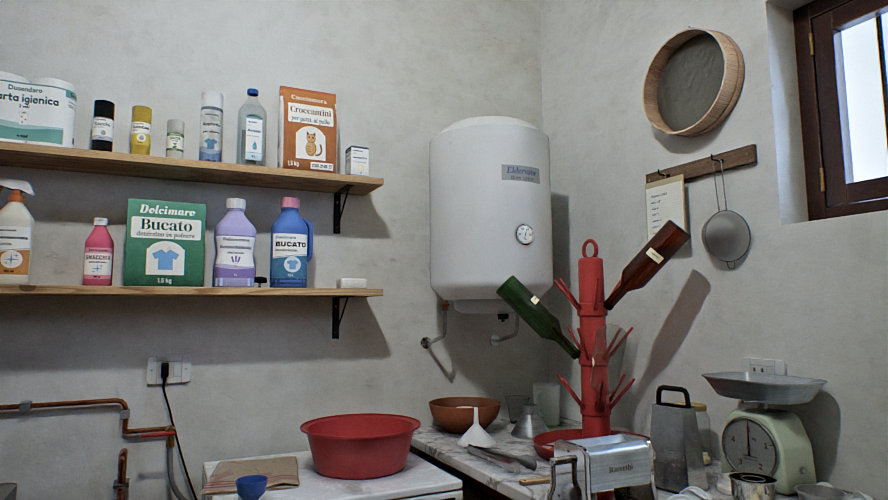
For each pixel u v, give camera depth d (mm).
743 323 1553
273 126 1945
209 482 1472
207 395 1775
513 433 1885
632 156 1951
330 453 1514
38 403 1571
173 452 1721
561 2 2346
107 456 1648
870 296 1277
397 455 1555
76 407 1629
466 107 2277
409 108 2170
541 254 1843
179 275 1639
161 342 1736
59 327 1630
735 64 1564
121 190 1731
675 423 1308
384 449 1520
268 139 1933
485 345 2207
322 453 1530
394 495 1418
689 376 1705
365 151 1939
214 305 1810
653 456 1197
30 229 1526
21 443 1567
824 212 1481
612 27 2066
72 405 1604
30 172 1638
